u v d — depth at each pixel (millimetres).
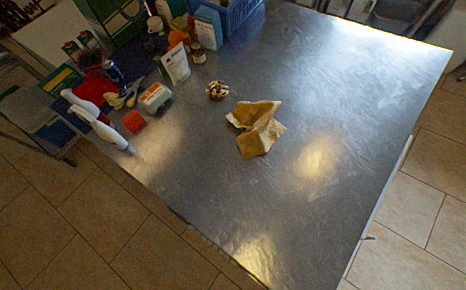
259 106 970
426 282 1440
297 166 912
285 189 877
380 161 887
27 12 1968
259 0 1336
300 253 777
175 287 1556
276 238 805
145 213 1798
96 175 1986
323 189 862
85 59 1191
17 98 1730
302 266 760
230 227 837
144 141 1035
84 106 895
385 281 1458
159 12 1314
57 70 1247
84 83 1226
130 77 1216
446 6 2185
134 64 1256
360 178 866
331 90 1053
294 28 1254
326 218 817
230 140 993
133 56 1285
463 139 1804
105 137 921
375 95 1018
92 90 1197
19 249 1779
